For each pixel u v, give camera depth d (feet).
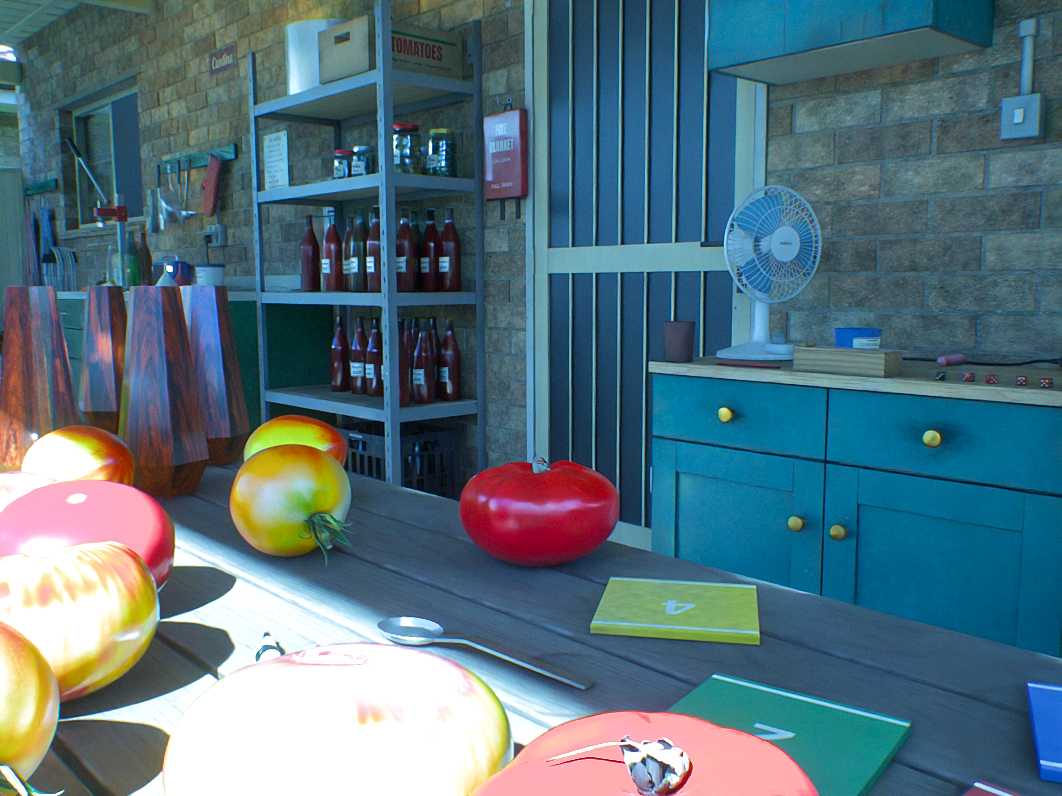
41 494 1.826
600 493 2.072
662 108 9.018
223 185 15.744
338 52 10.481
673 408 7.251
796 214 8.027
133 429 2.818
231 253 15.740
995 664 1.601
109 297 4.057
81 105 20.932
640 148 9.254
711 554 7.136
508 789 0.818
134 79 18.319
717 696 1.441
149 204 18.084
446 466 11.207
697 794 0.783
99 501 1.811
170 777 0.984
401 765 0.932
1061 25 6.435
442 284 11.063
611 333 9.737
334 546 2.356
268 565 2.190
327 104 11.799
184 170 16.742
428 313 11.921
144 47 17.657
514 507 2.022
